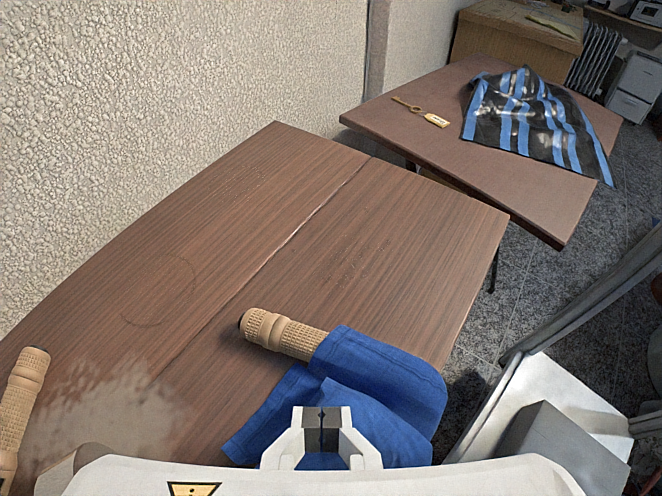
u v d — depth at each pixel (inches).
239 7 12.64
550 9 39.85
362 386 8.07
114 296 10.80
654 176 61.06
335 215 12.77
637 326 39.04
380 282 10.81
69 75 8.69
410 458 7.04
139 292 10.88
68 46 8.15
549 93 21.87
